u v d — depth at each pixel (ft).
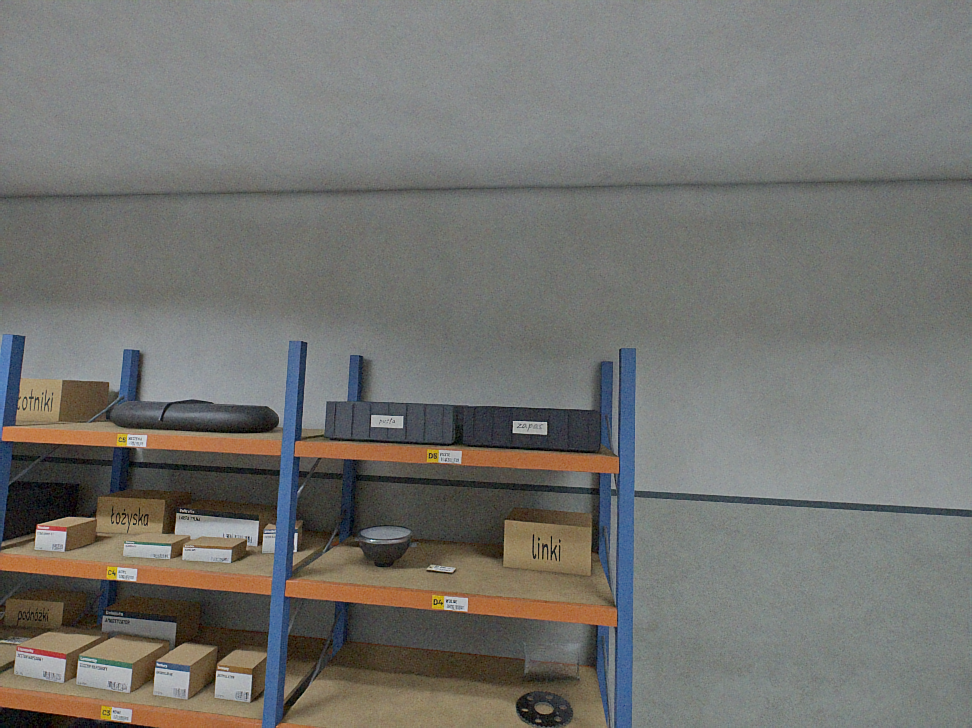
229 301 6.716
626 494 4.233
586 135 5.036
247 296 6.689
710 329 5.901
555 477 5.974
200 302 6.768
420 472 6.184
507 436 4.626
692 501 5.756
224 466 6.515
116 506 5.833
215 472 6.524
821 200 5.872
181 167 6.102
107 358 6.870
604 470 4.279
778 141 5.018
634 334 6.006
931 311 5.617
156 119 5.026
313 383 6.463
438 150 5.451
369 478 6.257
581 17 3.493
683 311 5.958
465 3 3.406
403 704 4.819
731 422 5.779
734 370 5.826
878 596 5.431
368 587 4.452
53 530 5.128
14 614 6.106
